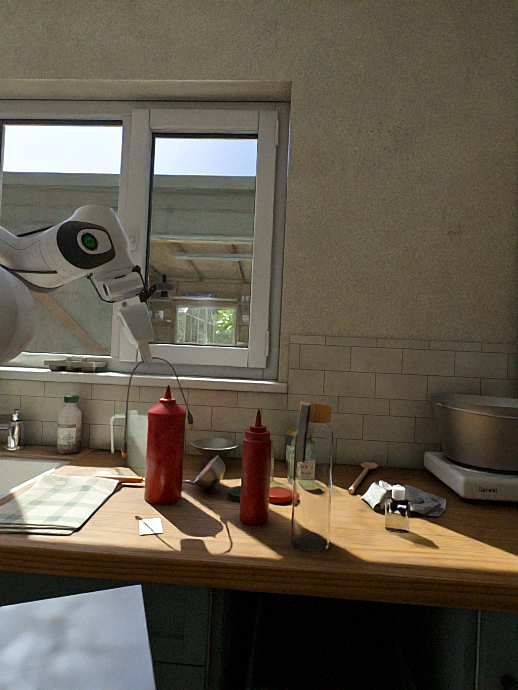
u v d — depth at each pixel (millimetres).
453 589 577
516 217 1165
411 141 1187
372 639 981
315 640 968
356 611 1048
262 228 1290
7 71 1267
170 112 1316
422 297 1176
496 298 1164
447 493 959
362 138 1196
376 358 1173
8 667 380
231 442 1133
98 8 1253
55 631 430
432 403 1052
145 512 768
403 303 1179
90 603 479
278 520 759
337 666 890
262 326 1284
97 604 478
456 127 1180
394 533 726
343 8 1207
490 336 1163
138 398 1213
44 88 1304
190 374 1317
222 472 895
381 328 1182
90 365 1225
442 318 1172
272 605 1065
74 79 1253
